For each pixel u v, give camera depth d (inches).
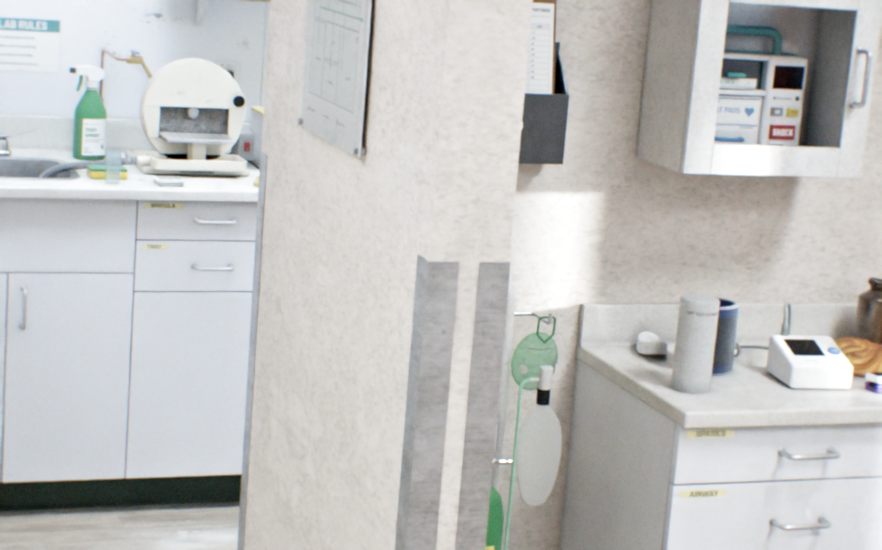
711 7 127.00
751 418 123.44
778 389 129.54
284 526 125.24
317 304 117.73
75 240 184.99
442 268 97.72
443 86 95.50
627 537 130.34
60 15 202.03
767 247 142.29
